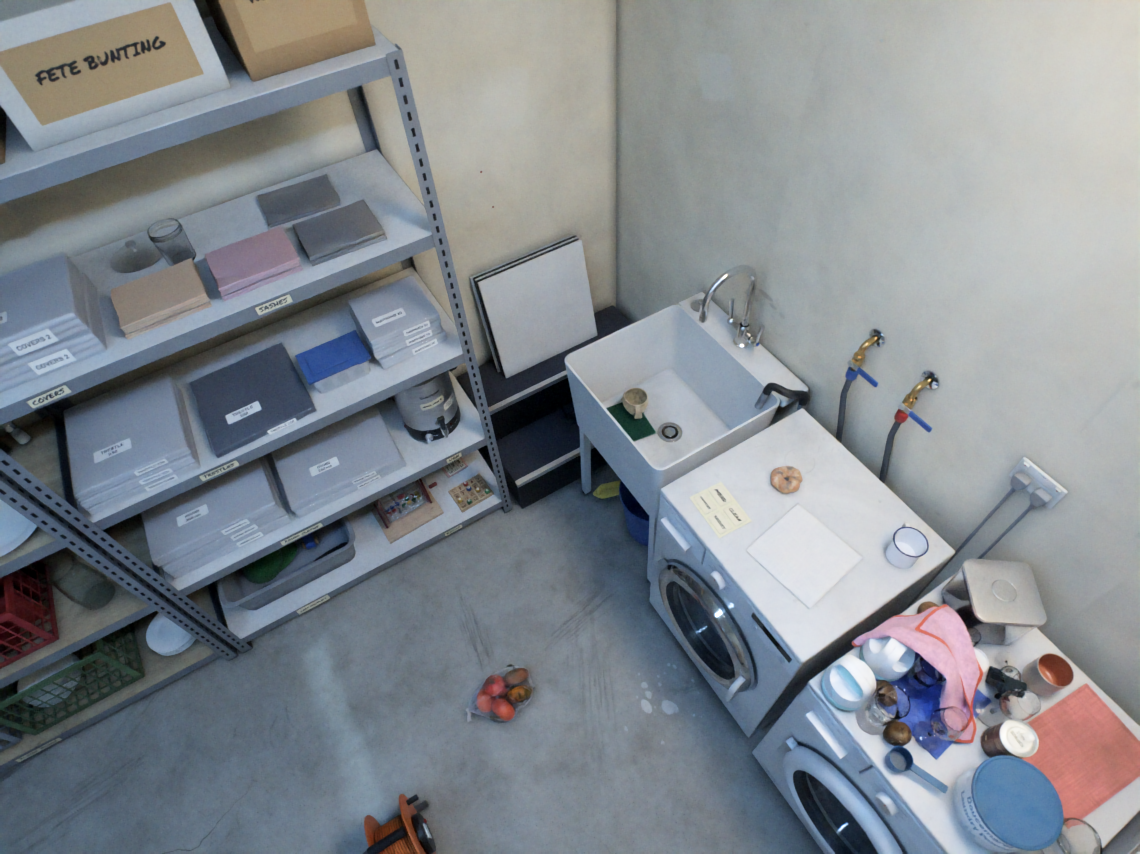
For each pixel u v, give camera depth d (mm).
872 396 1886
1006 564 1564
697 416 2457
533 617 2594
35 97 1151
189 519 2125
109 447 1802
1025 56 1146
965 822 1359
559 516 2860
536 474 2755
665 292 2655
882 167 1513
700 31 1821
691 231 2303
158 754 2344
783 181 1809
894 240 1577
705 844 2108
